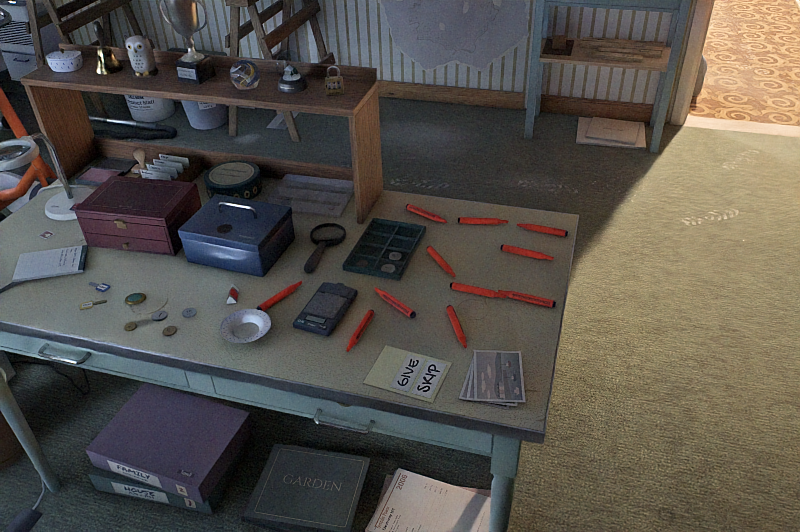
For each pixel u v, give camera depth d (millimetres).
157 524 1855
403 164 3421
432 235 1606
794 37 4735
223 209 1557
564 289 1435
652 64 3233
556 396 2183
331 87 1522
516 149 3515
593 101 3752
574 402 2161
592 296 2571
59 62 1674
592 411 2130
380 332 1345
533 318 1365
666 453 1996
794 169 3284
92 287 1483
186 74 1595
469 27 3711
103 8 3898
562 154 3460
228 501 1908
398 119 3835
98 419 2156
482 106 3944
